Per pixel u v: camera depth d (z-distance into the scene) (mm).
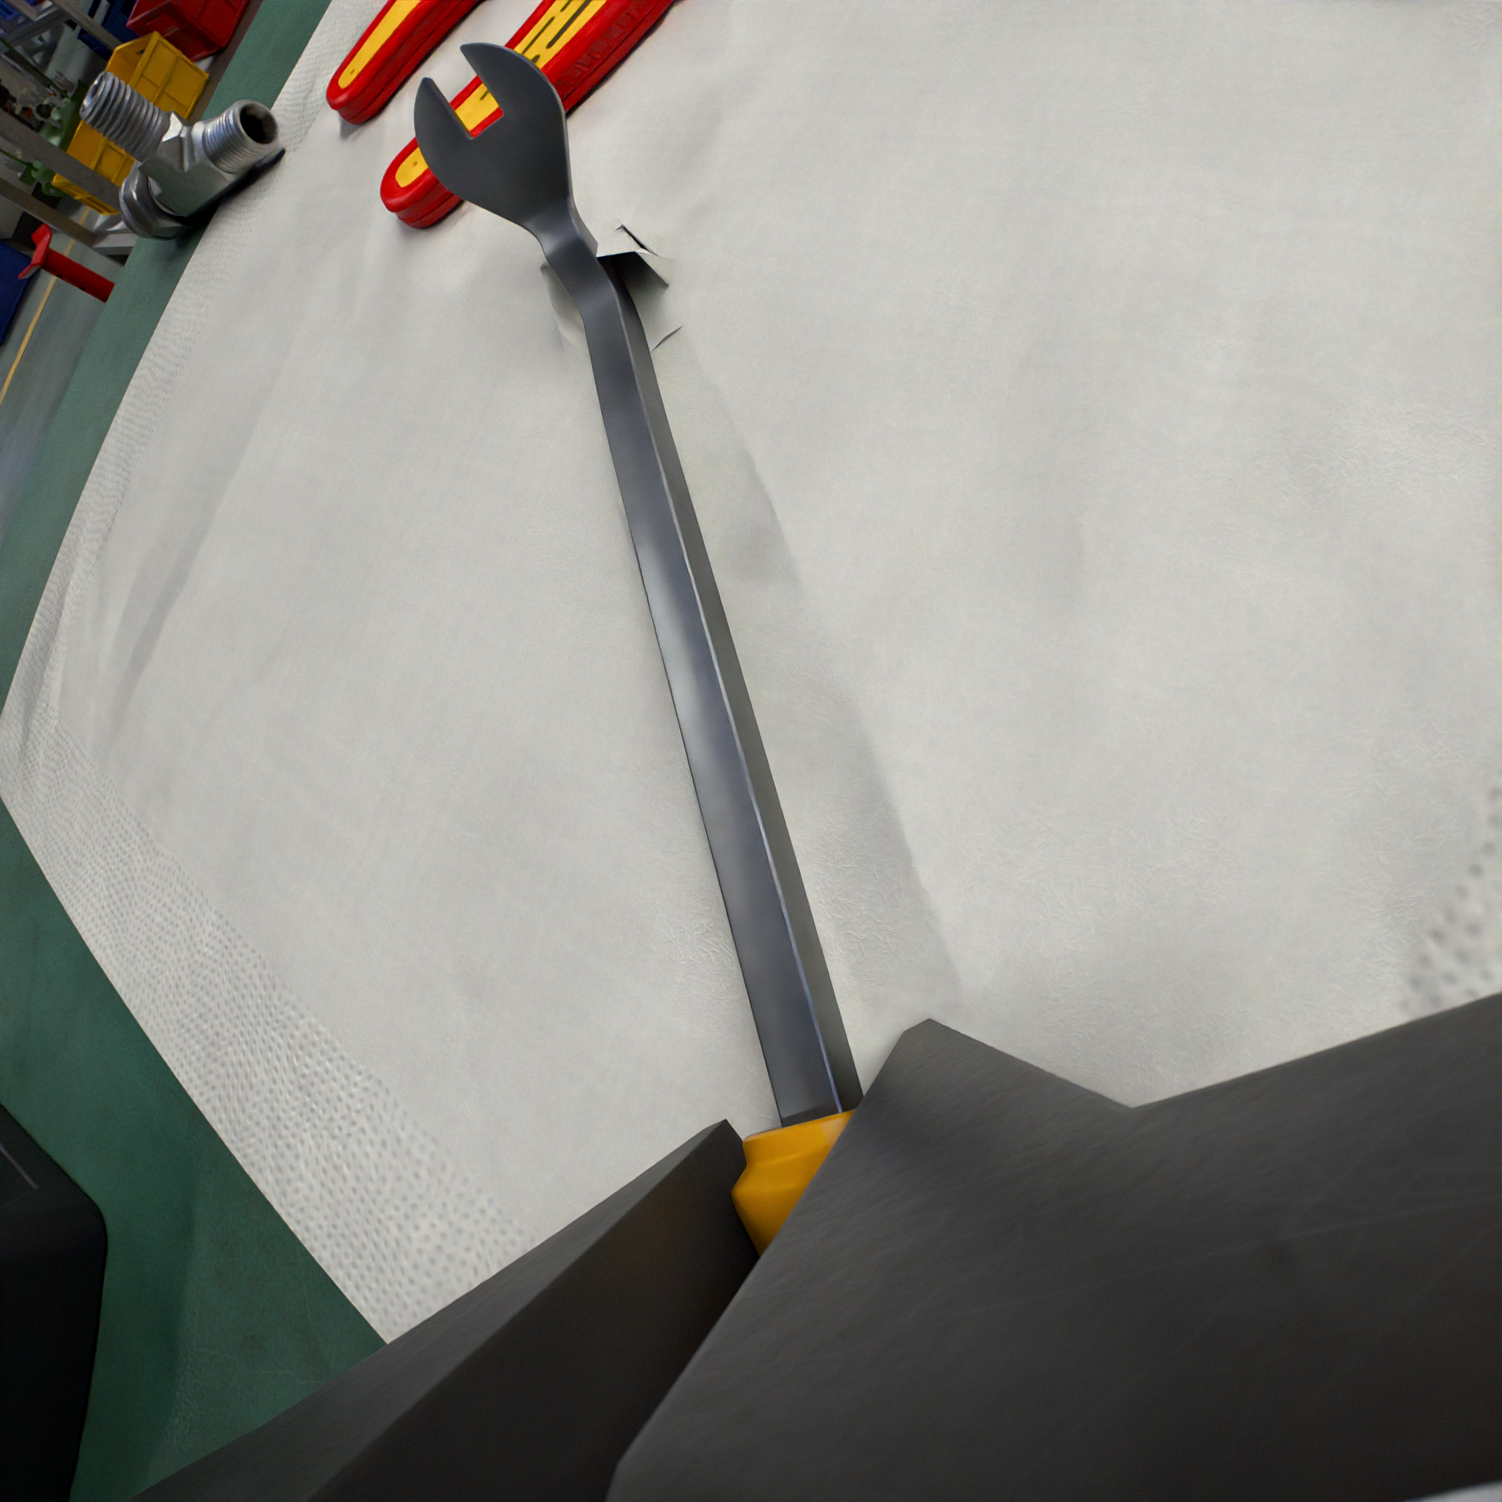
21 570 218
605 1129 92
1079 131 85
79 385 224
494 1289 54
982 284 88
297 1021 120
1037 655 79
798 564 93
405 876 113
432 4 150
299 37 201
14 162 2090
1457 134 67
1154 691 74
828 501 93
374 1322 104
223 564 152
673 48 121
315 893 122
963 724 82
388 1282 104
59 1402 133
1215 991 67
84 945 160
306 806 126
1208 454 74
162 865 145
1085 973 72
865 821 85
